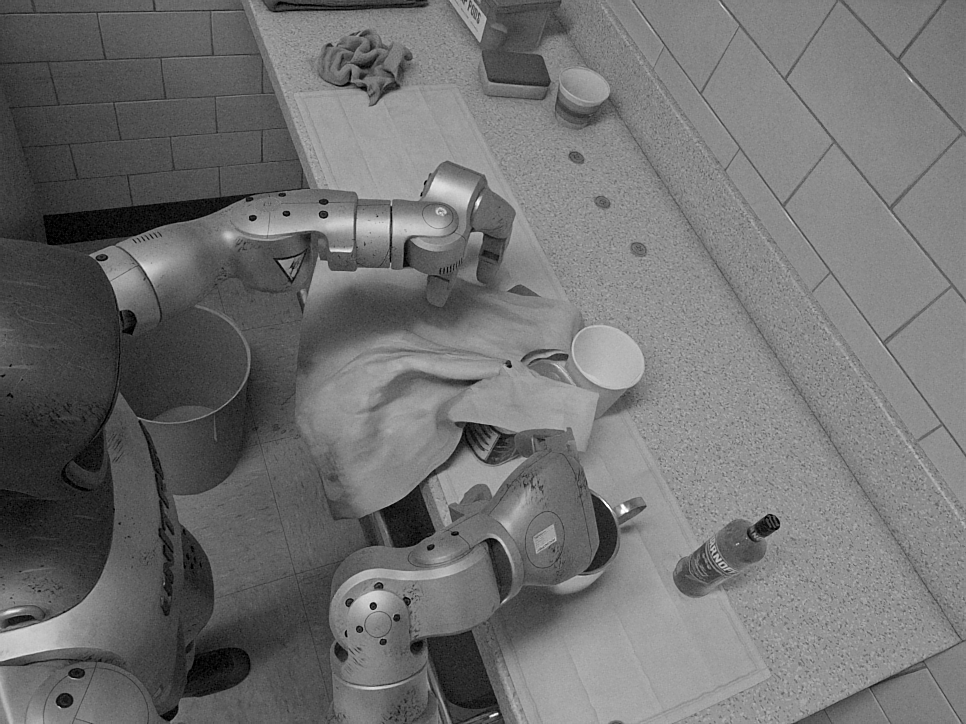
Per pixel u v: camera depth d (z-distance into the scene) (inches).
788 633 30.53
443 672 60.75
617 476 32.60
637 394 35.25
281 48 42.63
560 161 42.85
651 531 31.55
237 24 62.05
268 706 56.83
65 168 67.39
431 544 18.66
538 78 44.40
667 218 42.30
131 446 20.48
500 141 42.61
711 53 39.30
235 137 71.24
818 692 29.49
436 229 25.47
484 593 18.44
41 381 12.42
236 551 62.32
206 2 59.62
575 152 43.47
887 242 32.29
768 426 35.99
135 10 58.15
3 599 16.58
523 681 27.18
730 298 40.03
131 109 64.94
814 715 41.63
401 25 46.27
